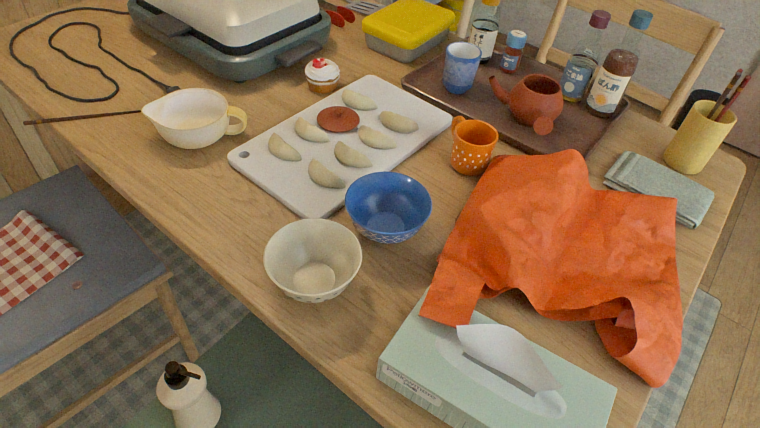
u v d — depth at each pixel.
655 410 1.274
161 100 0.808
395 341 0.535
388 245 0.692
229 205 0.727
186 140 0.766
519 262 0.622
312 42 0.975
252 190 0.752
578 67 0.907
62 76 0.937
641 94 1.285
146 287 0.965
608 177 0.802
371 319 0.609
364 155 0.772
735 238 1.732
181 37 0.936
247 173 0.760
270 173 0.760
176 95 0.825
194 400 0.667
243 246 0.676
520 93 0.866
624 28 2.191
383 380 0.548
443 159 0.829
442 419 0.524
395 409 0.533
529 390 0.503
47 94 0.894
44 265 0.940
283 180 0.751
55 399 1.202
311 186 0.745
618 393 0.559
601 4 1.265
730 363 1.385
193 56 0.943
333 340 0.586
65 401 1.201
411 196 0.707
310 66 0.928
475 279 0.599
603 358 0.589
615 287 0.608
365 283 0.645
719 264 1.643
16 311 0.876
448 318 0.539
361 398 0.541
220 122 0.781
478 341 0.514
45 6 1.372
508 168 0.744
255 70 0.915
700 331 1.450
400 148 0.820
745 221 1.796
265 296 0.623
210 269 0.654
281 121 0.875
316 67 0.920
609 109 0.912
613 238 0.707
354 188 0.687
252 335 0.874
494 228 0.655
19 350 0.828
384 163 0.792
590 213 0.756
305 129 0.811
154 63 0.985
